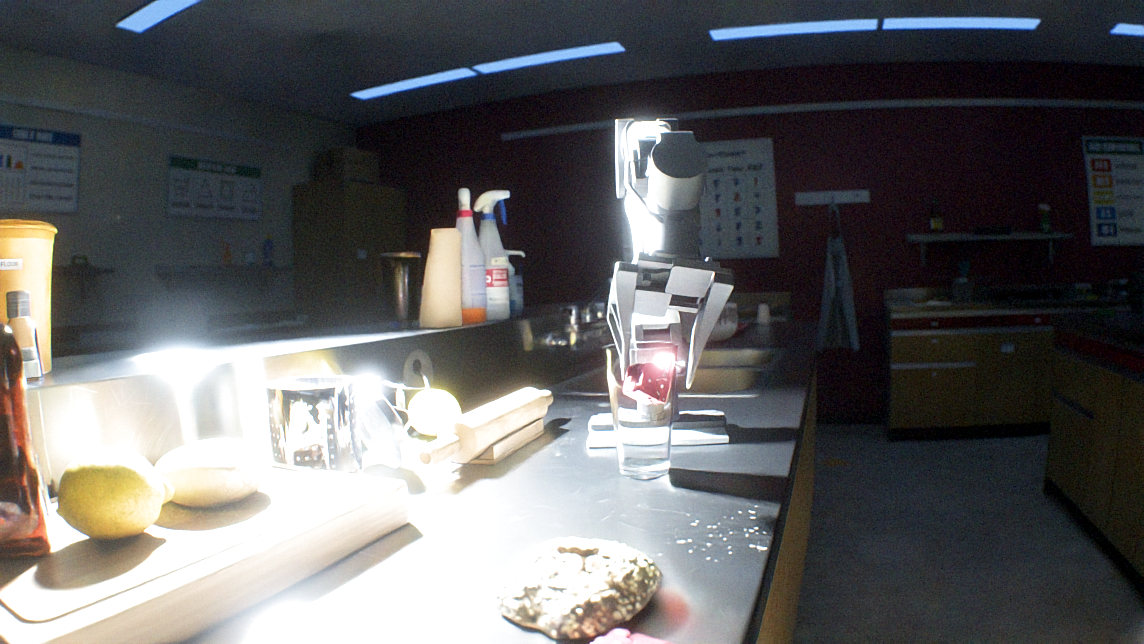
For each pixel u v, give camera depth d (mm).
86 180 3447
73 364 713
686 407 1183
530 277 5640
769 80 4914
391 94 5237
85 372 630
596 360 1966
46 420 508
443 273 1336
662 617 420
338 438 731
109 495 384
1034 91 4191
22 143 2936
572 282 5516
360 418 860
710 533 573
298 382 807
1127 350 1866
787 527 1089
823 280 4847
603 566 434
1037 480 2961
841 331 4812
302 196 5348
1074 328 2475
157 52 3498
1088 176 4058
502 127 5683
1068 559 2005
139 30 3117
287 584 448
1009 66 4249
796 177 4884
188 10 3016
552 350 1715
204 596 368
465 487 744
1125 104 3884
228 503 516
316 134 5675
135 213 3856
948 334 3986
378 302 5536
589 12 3785
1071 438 2423
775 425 993
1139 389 1749
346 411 744
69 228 3336
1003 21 3520
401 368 1125
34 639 241
